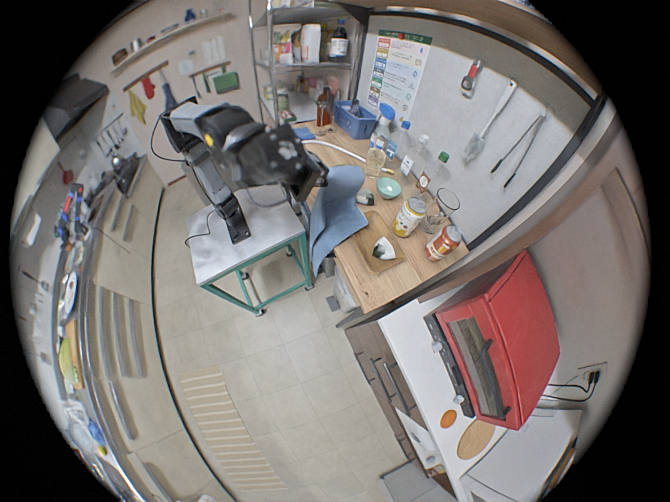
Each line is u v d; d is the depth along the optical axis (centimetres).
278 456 76.4
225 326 116.5
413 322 42.4
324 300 131.0
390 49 37.9
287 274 137.3
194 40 49.6
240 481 56.9
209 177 40.2
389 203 58.2
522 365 17.4
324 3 24.7
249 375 103.7
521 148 23.0
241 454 72.1
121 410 27.3
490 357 21.9
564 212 8.1
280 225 62.9
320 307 128.6
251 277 134.1
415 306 44.2
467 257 57.5
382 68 48.0
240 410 90.8
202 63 77.6
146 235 120.5
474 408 25.5
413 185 63.6
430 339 40.5
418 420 40.8
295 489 60.6
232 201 49.8
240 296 127.2
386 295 45.1
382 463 75.9
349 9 26.3
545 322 20.7
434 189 59.7
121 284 74.7
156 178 147.0
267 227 62.3
